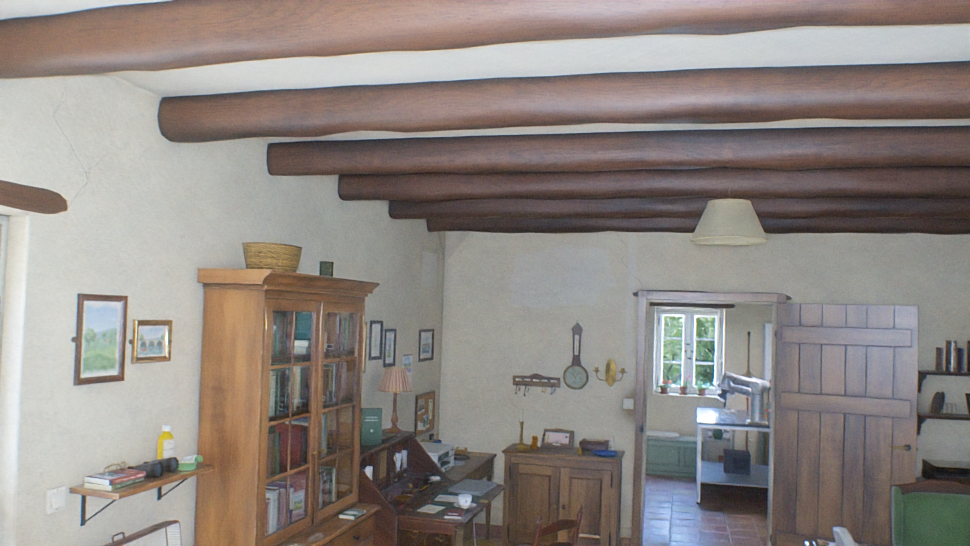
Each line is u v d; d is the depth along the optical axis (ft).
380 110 9.011
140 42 6.682
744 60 7.815
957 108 7.516
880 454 17.986
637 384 20.301
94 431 8.813
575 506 19.346
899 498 13.545
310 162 12.249
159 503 9.965
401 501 14.809
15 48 7.042
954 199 14.711
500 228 19.879
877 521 17.920
